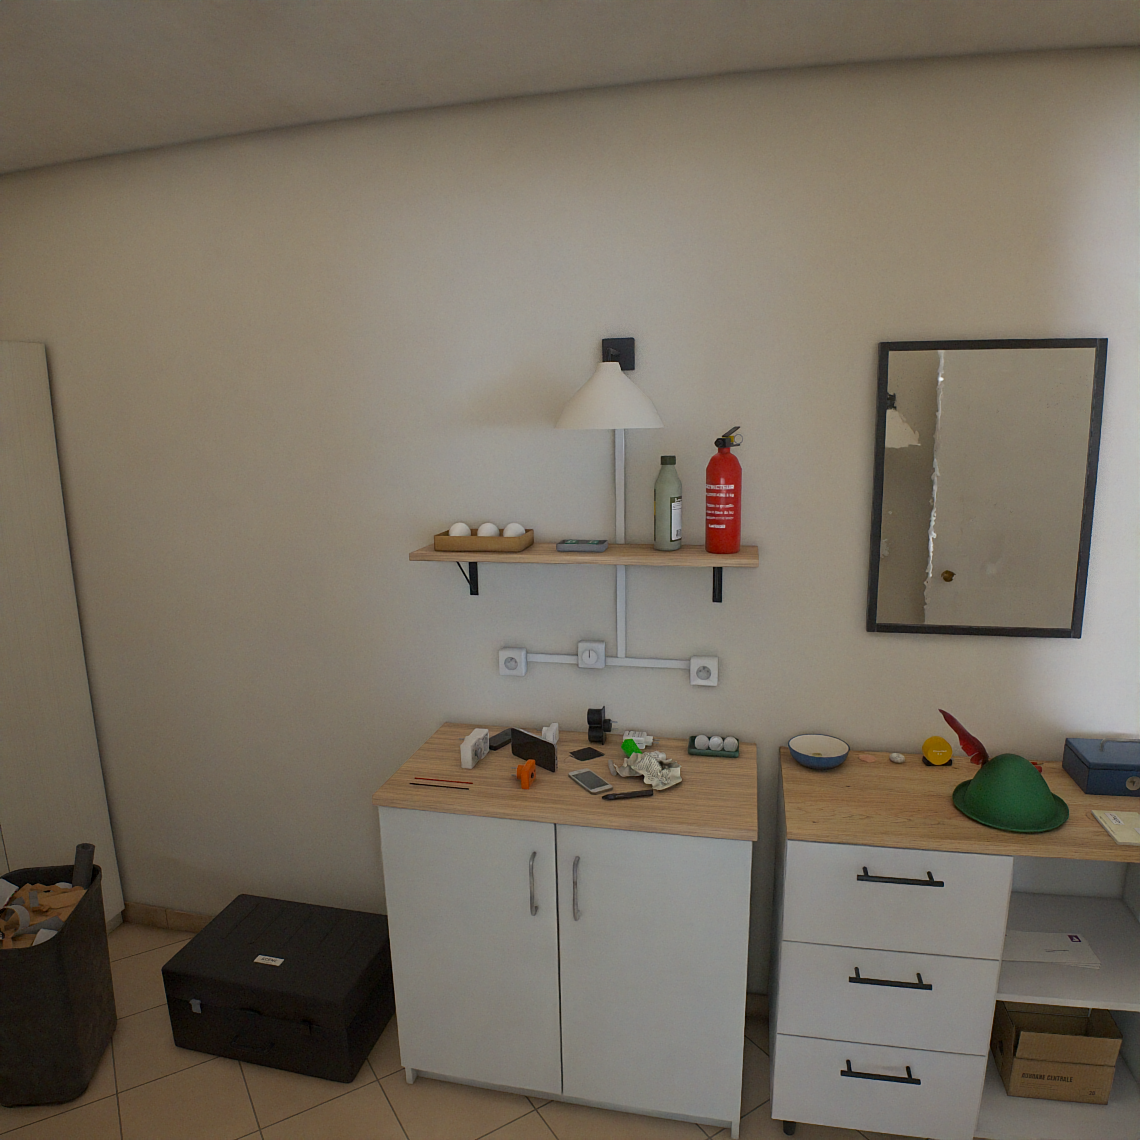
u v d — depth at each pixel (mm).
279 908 2374
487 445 2105
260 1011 2039
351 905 2491
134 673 2513
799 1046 1725
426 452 2147
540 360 2030
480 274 2023
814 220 1823
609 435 2027
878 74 1733
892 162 1762
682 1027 1784
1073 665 1877
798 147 1801
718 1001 1751
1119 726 1878
